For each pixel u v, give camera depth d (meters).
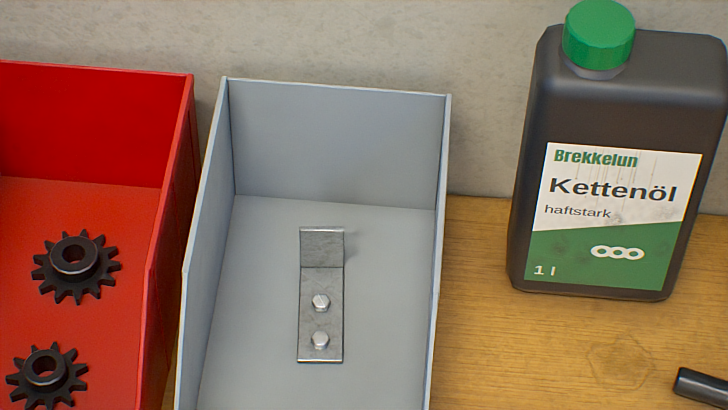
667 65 0.868
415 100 0.973
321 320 0.992
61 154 1.047
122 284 1.013
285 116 0.996
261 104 0.988
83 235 1.030
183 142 0.962
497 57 0.972
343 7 0.950
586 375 0.981
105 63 1.009
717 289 1.027
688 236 0.962
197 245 0.902
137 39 0.988
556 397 0.970
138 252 1.030
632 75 0.862
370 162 1.024
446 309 1.012
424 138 1.001
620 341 0.998
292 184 1.050
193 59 0.998
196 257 0.902
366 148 1.014
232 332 0.990
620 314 1.012
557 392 0.972
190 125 0.980
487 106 1.009
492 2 0.936
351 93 0.973
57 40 0.996
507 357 0.989
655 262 0.974
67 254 1.015
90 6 0.969
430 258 1.032
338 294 1.006
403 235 1.044
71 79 0.986
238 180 1.052
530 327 1.004
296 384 0.965
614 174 0.910
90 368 0.970
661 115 0.867
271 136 1.012
